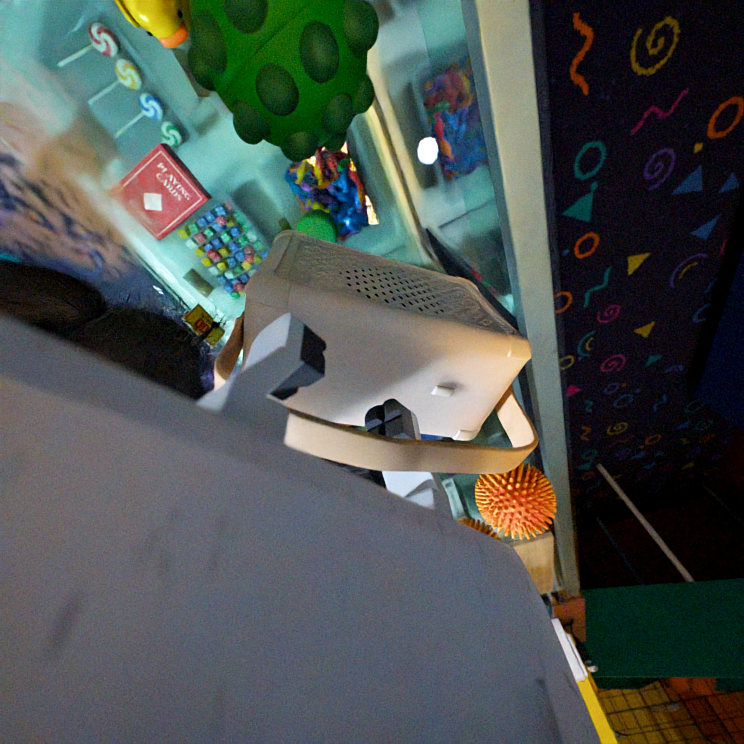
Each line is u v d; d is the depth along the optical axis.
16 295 0.151
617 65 0.846
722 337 1.337
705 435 2.070
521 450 0.119
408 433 0.114
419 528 0.072
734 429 2.062
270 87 0.094
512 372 0.143
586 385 1.636
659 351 1.538
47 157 0.146
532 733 0.078
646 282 1.283
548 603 0.714
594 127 0.928
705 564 2.304
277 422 0.061
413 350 0.129
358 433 0.090
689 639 1.461
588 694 0.853
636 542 2.554
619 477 2.305
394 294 0.143
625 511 2.701
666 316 1.406
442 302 0.155
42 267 0.161
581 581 2.529
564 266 1.199
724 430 2.057
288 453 0.050
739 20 0.816
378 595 0.052
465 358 0.135
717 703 1.882
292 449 0.052
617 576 2.460
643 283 1.284
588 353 1.495
